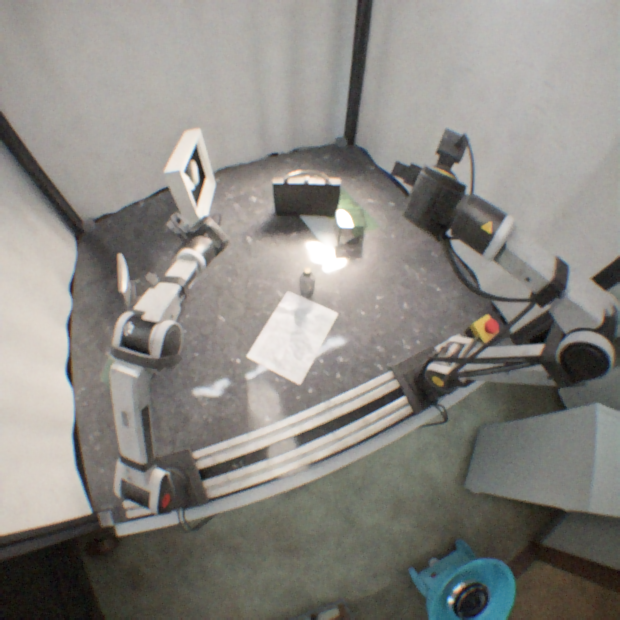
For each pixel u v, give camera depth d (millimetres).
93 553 829
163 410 593
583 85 258
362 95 879
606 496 424
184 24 489
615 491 425
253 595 867
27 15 264
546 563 774
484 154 568
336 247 813
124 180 839
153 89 614
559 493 549
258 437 544
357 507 1087
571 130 326
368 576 915
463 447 1197
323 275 767
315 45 683
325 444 539
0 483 274
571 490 510
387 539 1003
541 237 493
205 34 543
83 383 610
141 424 330
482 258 727
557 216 432
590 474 473
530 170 458
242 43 602
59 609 581
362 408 605
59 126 545
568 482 537
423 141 750
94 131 631
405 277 767
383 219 872
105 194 832
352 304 727
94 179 759
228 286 751
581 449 549
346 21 632
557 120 341
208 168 870
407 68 626
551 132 367
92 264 798
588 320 186
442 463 1167
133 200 932
